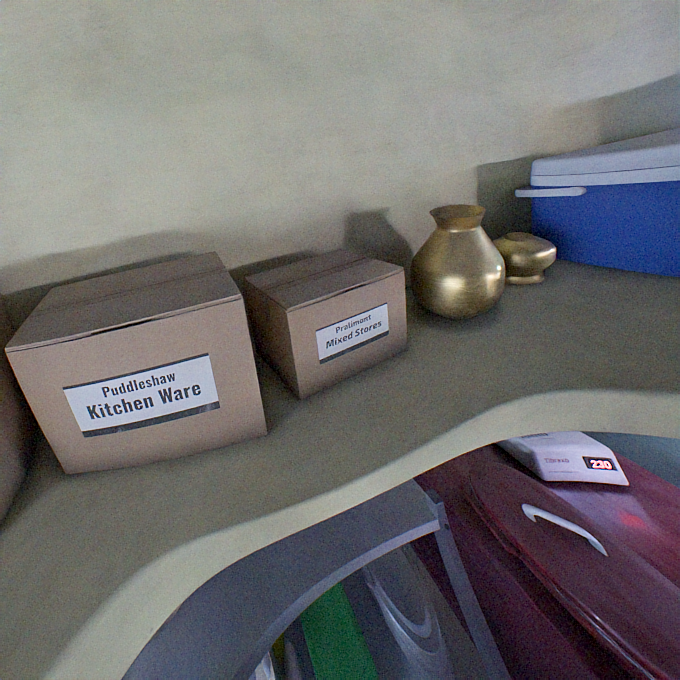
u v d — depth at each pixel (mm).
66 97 796
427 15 991
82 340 547
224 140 904
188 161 890
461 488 994
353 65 956
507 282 971
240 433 633
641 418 610
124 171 856
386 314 767
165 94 850
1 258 818
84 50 786
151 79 836
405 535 801
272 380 800
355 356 754
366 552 776
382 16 953
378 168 1030
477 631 864
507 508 879
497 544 915
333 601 905
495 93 1110
